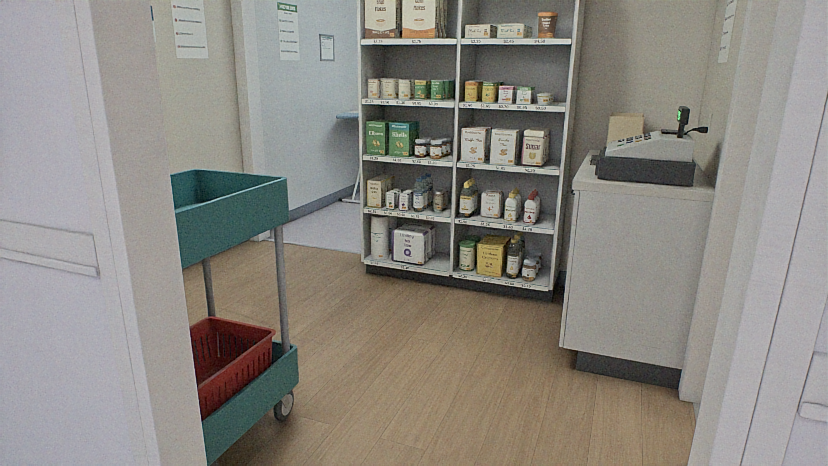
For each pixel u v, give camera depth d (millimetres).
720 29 2475
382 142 3225
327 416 2101
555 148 3167
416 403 2190
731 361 735
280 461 1856
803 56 610
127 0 1039
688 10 2743
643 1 2805
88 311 1228
